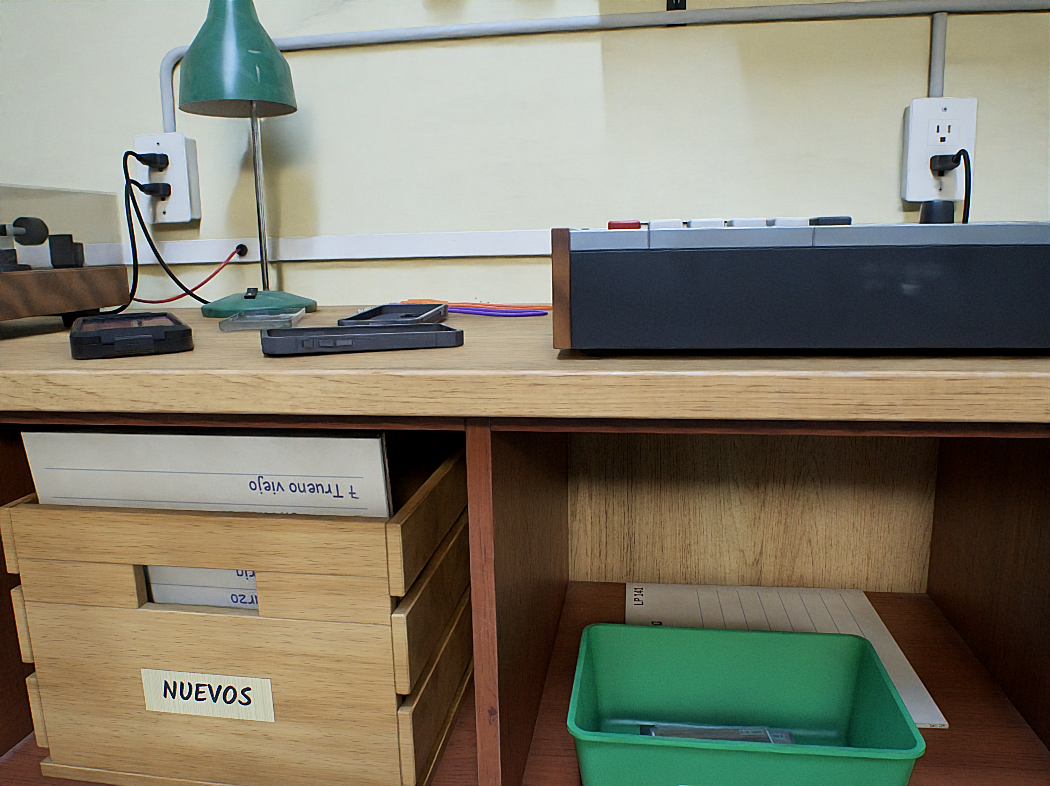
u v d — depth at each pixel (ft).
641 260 1.709
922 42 3.097
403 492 3.424
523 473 2.310
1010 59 3.058
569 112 3.357
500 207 3.477
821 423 1.697
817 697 2.478
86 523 2.159
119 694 2.252
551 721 2.614
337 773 2.186
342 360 1.862
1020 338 1.631
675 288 1.710
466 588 2.876
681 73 3.260
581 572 3.710
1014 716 2.545
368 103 3.479
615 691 2.578
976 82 3.093
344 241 3.558
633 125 3.328
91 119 3.690
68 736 2.312
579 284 1.736
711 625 3.210
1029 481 2.537
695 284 1.703
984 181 3.157
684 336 1.727
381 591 2.057
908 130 3.105
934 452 3.363
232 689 2.185
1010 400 1.508
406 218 3.550
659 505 3.592
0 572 2.457
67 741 2.316
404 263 3.590
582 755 2.036
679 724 2.548
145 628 2.194
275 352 1.913
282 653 2.139
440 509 2.407
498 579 1.927
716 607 3.368
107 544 2.161
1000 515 2.748
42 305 2.628
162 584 2.257
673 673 2.544
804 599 3.417
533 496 2.520
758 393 1.580
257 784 2.236
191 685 2.205
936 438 3.351
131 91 3.635
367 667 2.107
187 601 2.263
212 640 2.167
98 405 1.814
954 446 3.181
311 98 3.513
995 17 3.038
